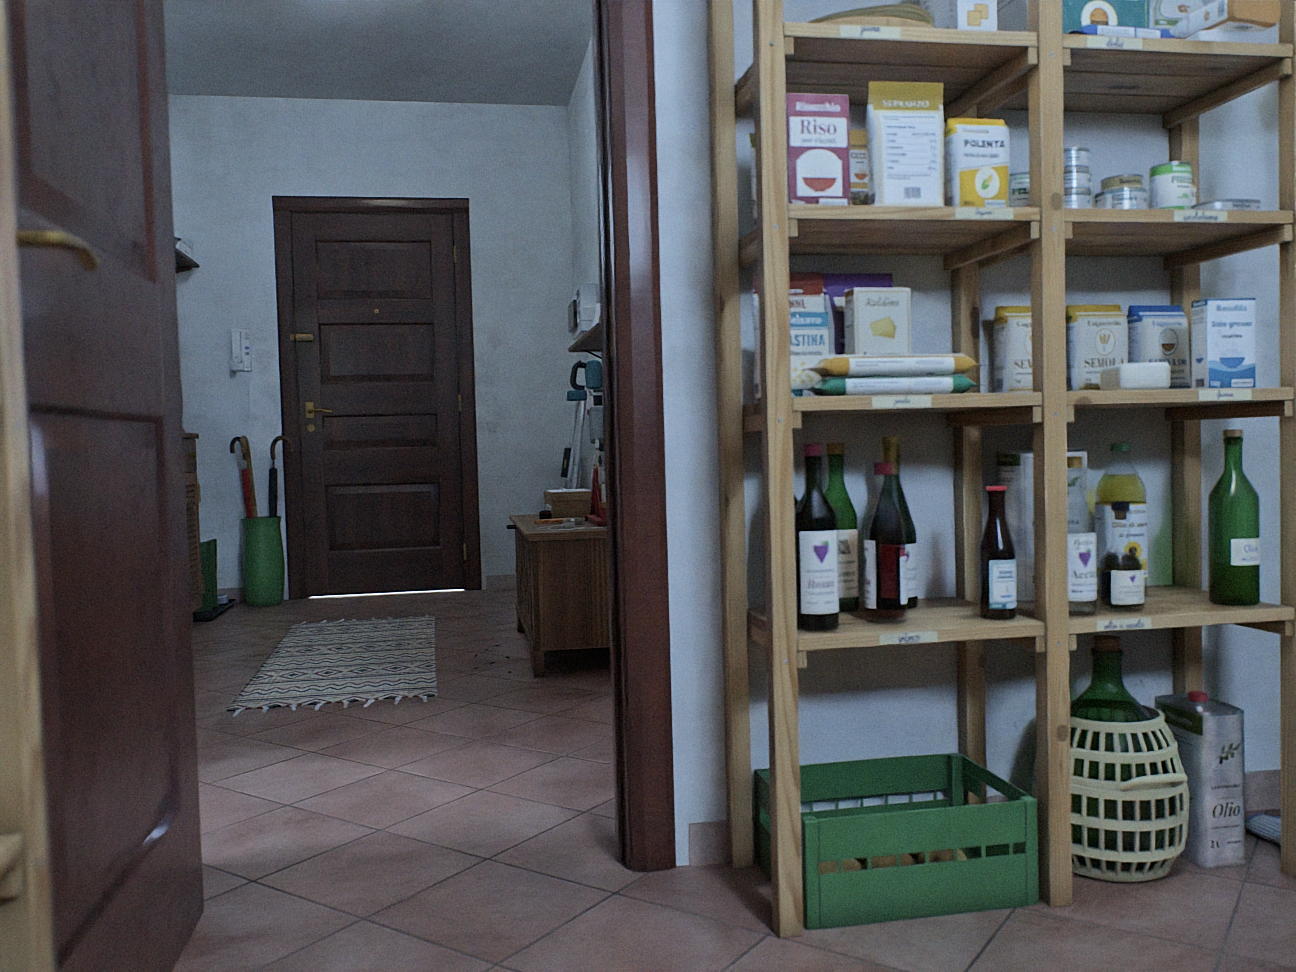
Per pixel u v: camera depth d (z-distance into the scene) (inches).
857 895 68.70
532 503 238.78
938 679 82.48
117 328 58.18
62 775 48.37
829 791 80.05
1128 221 69.87
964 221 68.28
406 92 225.13
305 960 66.06
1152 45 69.71
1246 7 70.08
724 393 76.94
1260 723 87.65
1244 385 74.64
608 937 68.04
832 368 67.33
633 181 76.30
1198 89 77.88
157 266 66.72
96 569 53.87
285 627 193.08
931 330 81.37
